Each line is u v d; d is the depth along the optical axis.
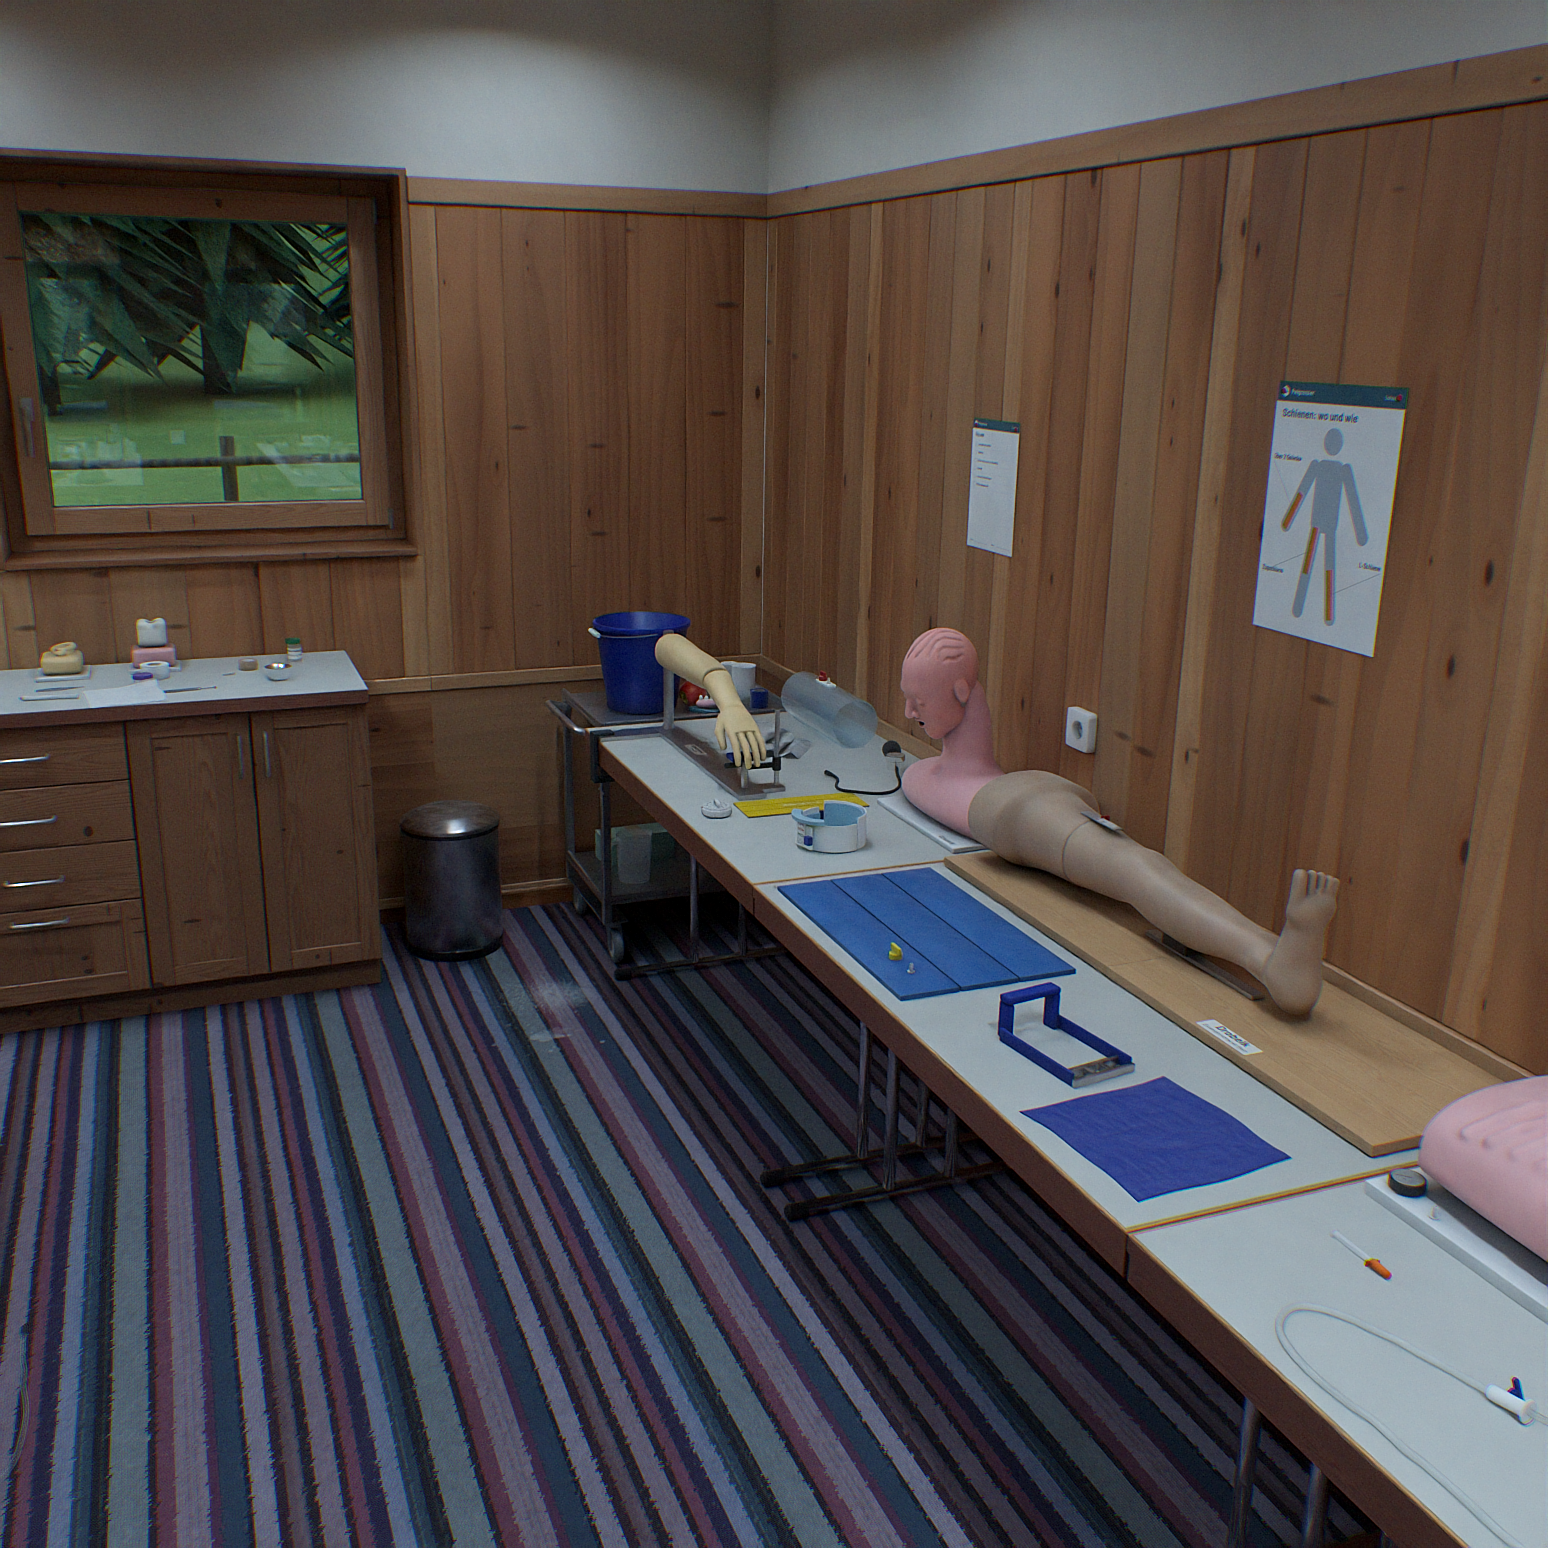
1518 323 2.143
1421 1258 1.856
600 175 4.418
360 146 4.164
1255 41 2.585
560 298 4.469
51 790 3.822
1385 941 2.493
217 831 4.007
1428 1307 1.762
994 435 3.497
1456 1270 1.833
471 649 4.652
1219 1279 1.808
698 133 4.488
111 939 3.981
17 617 4.165
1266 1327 1.722
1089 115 3.047
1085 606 3.217
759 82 4.513
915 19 3.672
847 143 4.077
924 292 3.752
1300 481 2.576
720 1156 3.470
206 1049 3.936
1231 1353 1.726
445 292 4.347
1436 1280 1.813
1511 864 2.239
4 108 3.841
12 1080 3.761
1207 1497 2.478
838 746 4.077
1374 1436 1.554
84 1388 2.687
